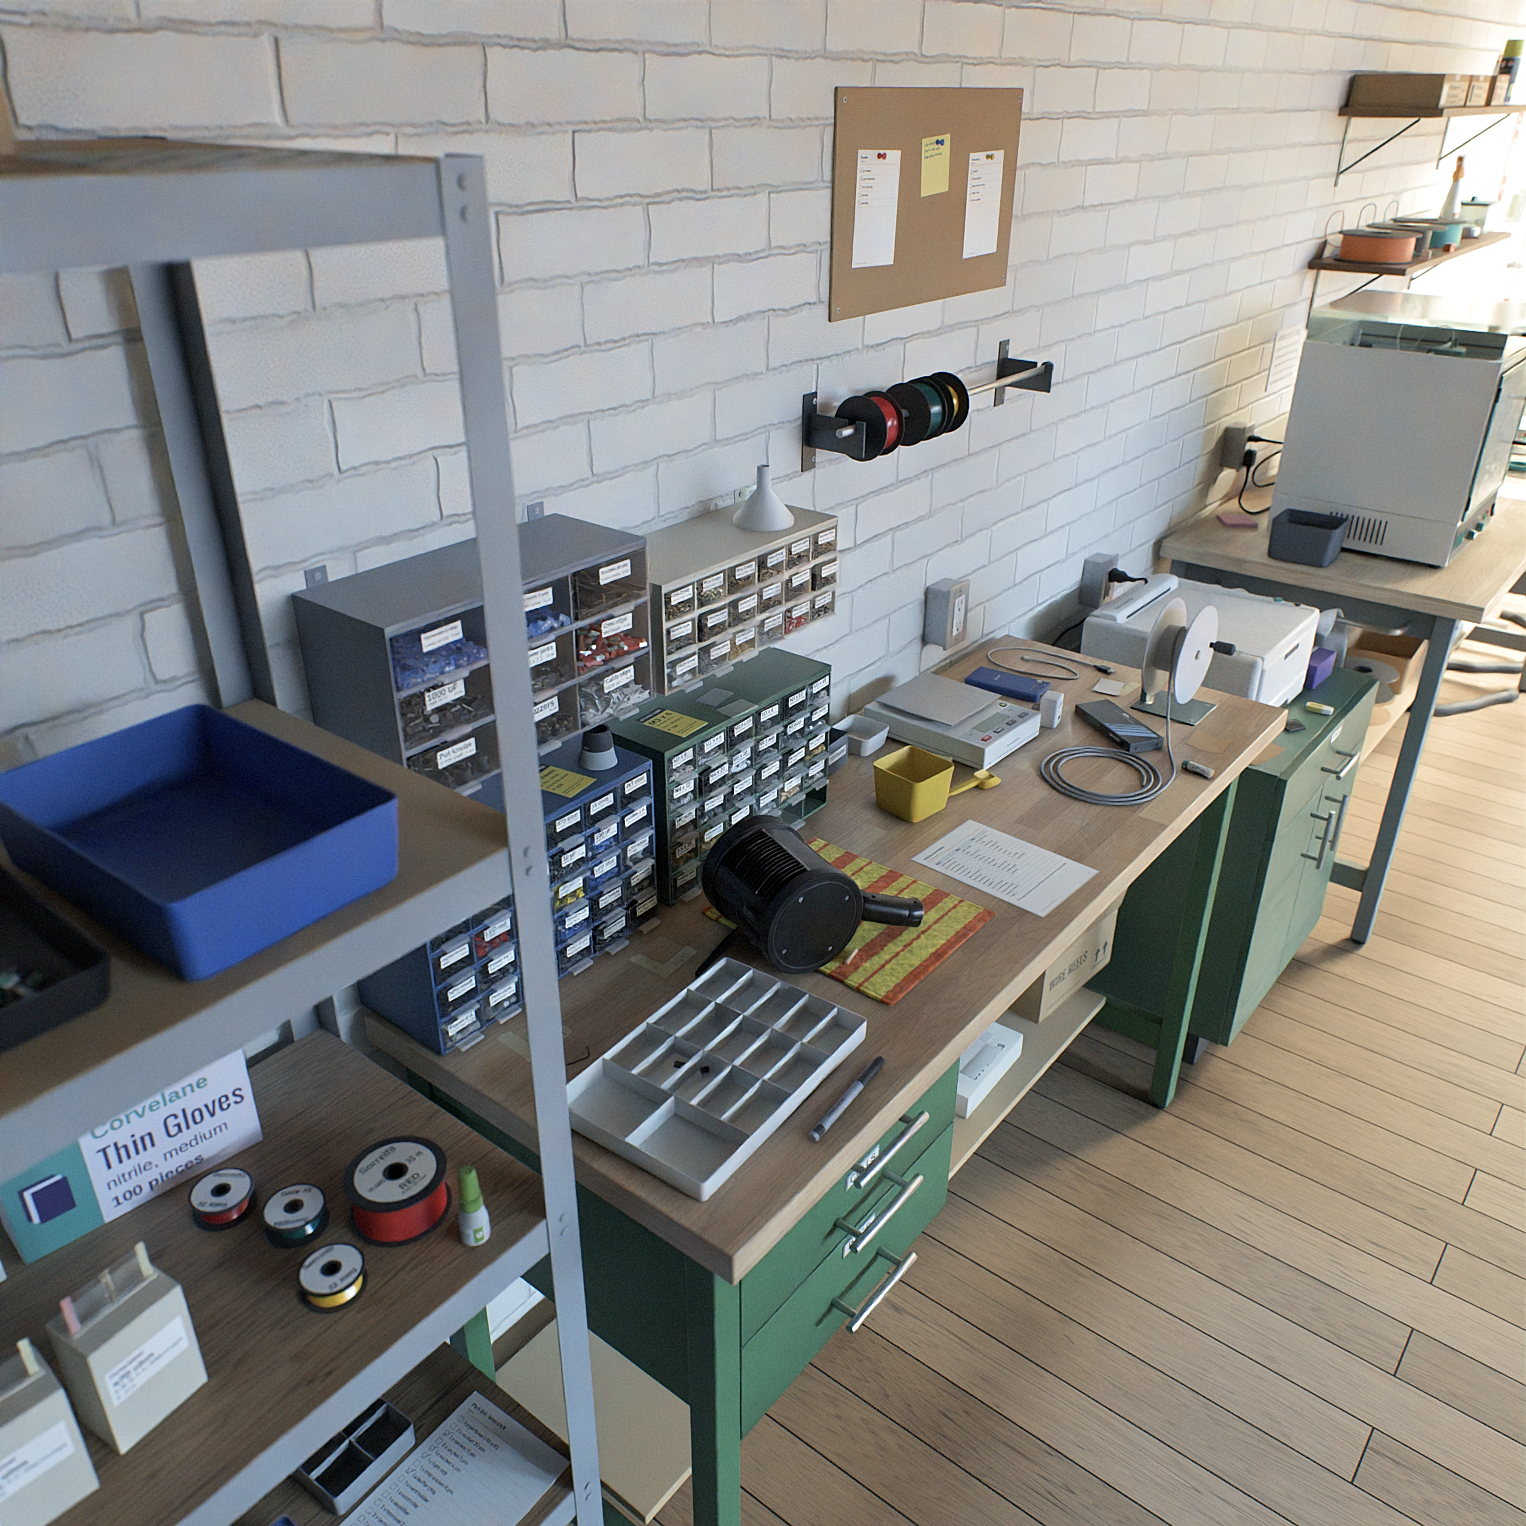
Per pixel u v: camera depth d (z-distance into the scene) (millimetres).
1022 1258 2276
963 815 1870
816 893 1473
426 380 1295
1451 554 2821
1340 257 3333
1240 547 2983
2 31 926
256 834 993
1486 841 3560
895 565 2132
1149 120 2376
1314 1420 2007
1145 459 2849
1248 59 2643
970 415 2180
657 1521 1856
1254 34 2629
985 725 2035
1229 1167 2473
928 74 1803
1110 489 2746
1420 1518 1873
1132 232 2460
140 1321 951
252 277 1122
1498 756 4017
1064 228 2244
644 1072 1362
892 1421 1997
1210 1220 2357
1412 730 2852
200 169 657
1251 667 2372
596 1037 1426
